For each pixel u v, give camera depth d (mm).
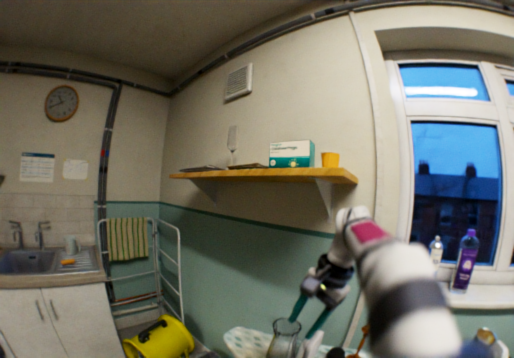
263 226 871
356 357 370
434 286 59
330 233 661
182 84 1396
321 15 599
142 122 1468
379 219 529
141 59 1211
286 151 625
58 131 922
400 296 67
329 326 620
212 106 1163
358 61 558
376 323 74
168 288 1570
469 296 275
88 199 1162
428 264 75
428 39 371
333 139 658
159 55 1200
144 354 770
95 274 771
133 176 1459
